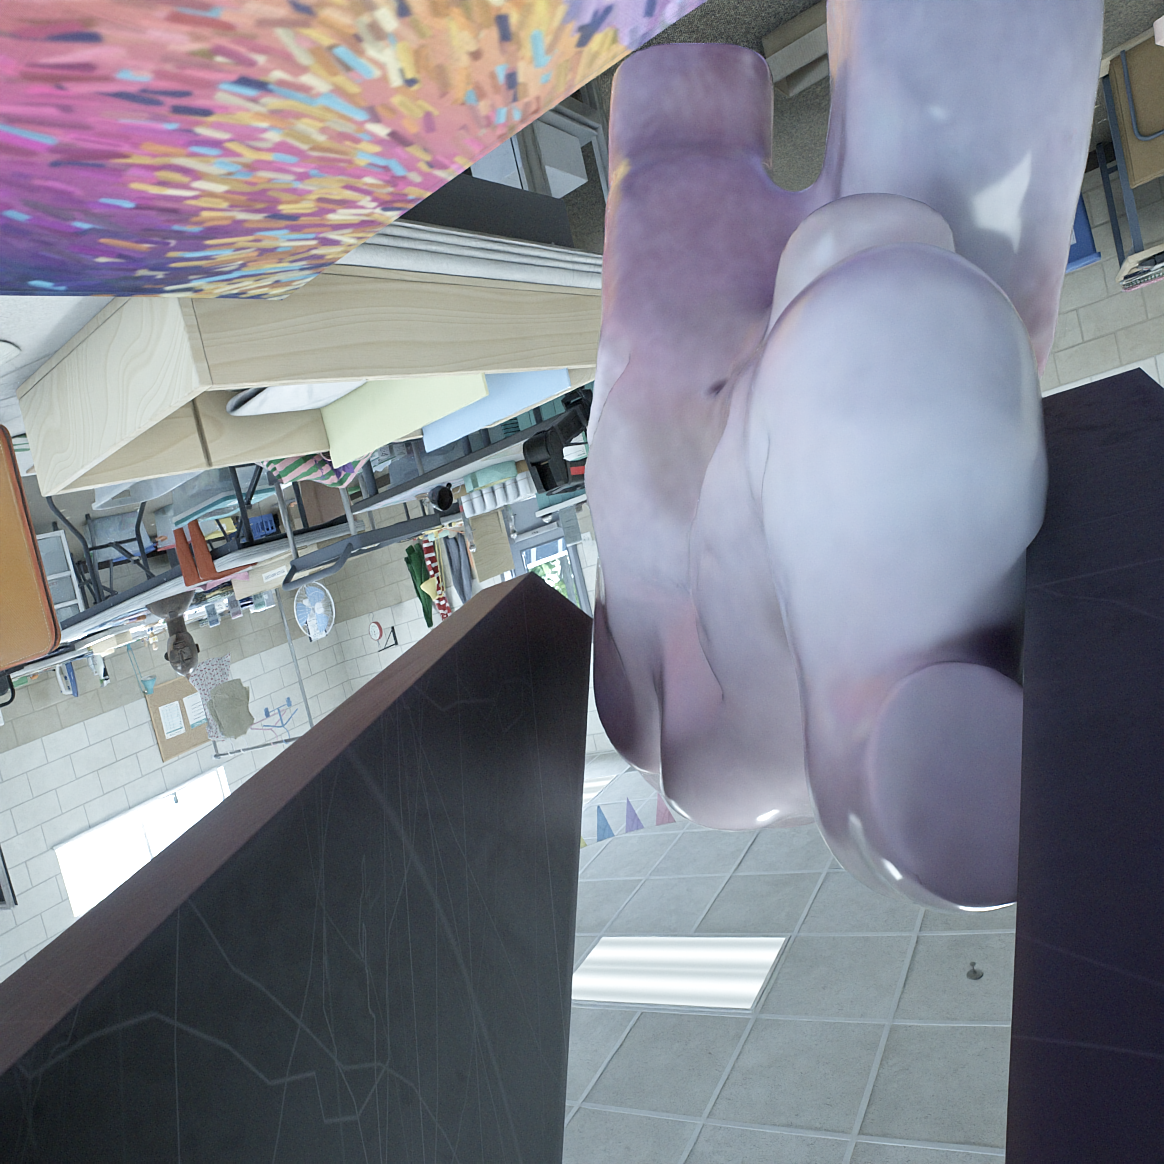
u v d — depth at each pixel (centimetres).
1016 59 5.1
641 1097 348.7
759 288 5.9
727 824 5.8
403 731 6.0
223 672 512.6
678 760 5.6
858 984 370.9
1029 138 5.2
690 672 5.7
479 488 325.0
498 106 46.2
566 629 7.9
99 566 812.6
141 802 810.3
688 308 5.9
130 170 39.4
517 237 105.9
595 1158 324.0
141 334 63.4
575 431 219.2
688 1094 341.0
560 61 43.8
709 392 5.7
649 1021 397.2
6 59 30.1
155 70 33.2
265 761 930.5
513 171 209.2
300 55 35.8
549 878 7.1
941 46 5.1
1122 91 368.1
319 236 54.5
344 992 5.2
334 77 38.3
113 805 787.4
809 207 6.2
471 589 902.9
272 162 43.6
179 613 408.9
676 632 6.0
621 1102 349.9
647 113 7.0
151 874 5.2
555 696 7.6
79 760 768.2
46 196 38.9
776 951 415.7
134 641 802.9
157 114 36.0
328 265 59.8
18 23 28.7
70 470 72.3
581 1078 373.9
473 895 6.3
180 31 31.6
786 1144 298.5
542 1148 6.4
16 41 29.4
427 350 82.1
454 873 6.2
